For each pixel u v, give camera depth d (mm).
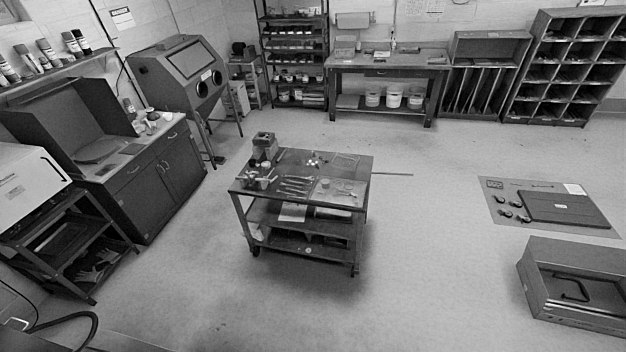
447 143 3625
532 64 3642
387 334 1954
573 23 3104
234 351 1947
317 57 4295
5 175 1672
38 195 1844
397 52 3819
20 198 1755
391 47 3892
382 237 2579
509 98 3733
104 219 2341
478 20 3496
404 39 3855
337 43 3649
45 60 2082
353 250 2307
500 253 2365
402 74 3555
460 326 1959
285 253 2527
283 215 2239
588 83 3299
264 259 2496
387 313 2061
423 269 2306
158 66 2740
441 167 3271
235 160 3700
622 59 3134
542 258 2160
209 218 2931
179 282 2388
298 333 2003
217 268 2463
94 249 2559
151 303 2264
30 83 1933
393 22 3734
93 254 2516
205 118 3546
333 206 1784
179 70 2843
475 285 2172
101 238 2654
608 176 2956
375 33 3899
